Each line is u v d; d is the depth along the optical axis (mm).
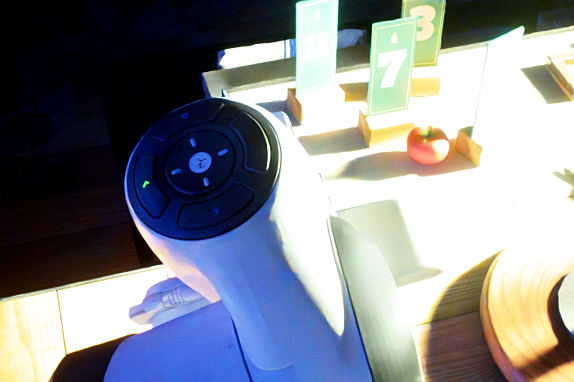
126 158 2830
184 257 385
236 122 392
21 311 1075
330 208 498
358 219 578
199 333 405
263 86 1386
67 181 2773
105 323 1062
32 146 2890
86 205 2697
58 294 1094
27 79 3144
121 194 2730
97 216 2664
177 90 3078
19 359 1026
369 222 576
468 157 1257
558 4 1997
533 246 1099
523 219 1179
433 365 1016
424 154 1225
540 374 966
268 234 378
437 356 1025
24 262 2536
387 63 1214
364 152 1275
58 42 3303
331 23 1249
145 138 404
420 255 568
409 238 570
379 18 3383
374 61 1206
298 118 1316
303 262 386
